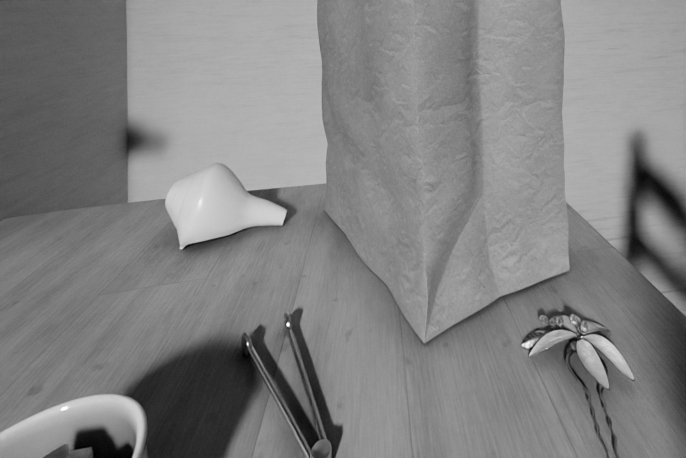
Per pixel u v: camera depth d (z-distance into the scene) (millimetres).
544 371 280
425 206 314
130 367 301
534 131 375
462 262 341
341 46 437
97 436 215
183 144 995
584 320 323
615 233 1150
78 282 401
